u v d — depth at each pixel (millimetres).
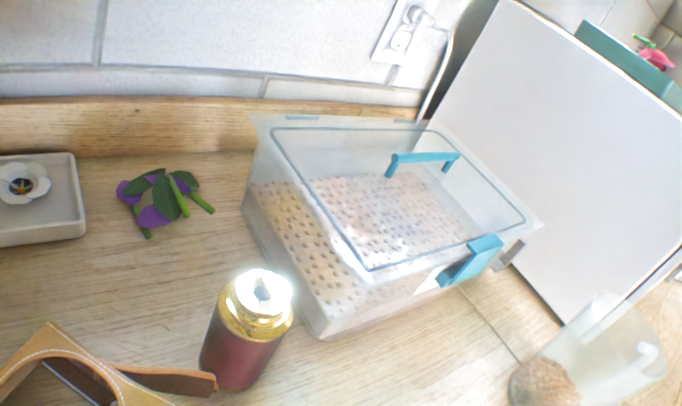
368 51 547
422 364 380
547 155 497
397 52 565
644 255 405
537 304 523
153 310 320
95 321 290
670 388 487
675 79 1026
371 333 388
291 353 340
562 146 479
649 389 469
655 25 1027
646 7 908
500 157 552
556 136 484
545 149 498
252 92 498
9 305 266
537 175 511
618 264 431
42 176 341
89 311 294
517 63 515
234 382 279
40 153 377
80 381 248
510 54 521
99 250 339
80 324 283
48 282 295
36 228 303
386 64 582
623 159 419
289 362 333
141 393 231
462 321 446
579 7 736
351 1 474
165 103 424
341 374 342
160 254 364
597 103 437
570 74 459
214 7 394
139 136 434
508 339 450
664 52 1040
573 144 467
